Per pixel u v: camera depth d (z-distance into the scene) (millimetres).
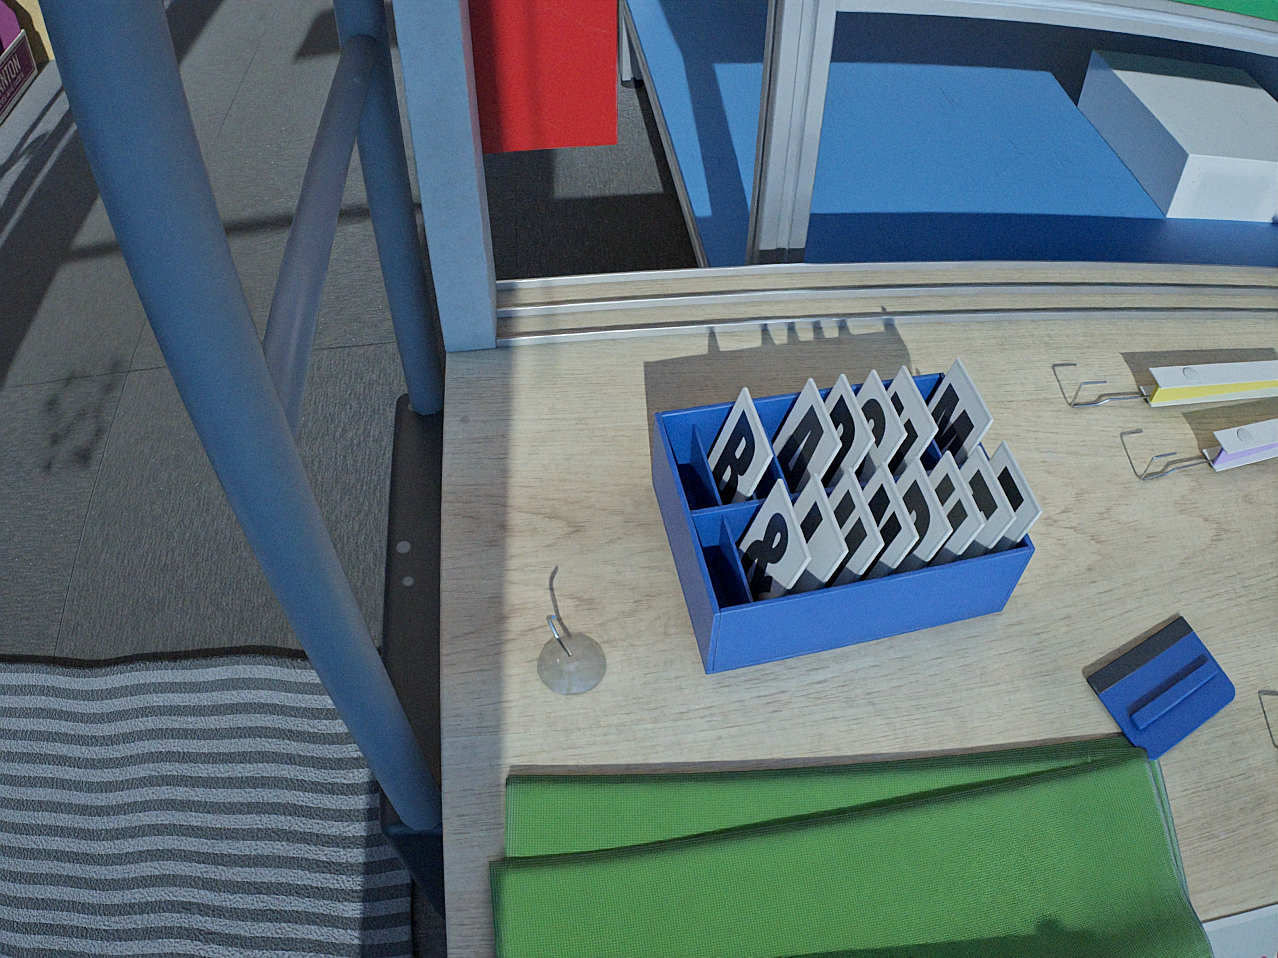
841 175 1295
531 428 717
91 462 1281
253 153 1765
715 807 536
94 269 1558
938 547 559
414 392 907
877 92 1450
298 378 421
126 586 1153
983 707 579
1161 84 1319
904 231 1219
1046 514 671
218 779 993
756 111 1398
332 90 575
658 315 793
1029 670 594
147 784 981
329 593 442
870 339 779
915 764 551
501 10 622
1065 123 1427
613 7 629
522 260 1537
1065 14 733
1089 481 690
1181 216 1275
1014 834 517
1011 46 1597
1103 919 477
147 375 1388
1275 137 1253
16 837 925
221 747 1018
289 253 469
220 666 1076
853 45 1554
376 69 650
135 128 247
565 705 582
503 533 660
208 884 915
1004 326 793
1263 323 813
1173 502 678
